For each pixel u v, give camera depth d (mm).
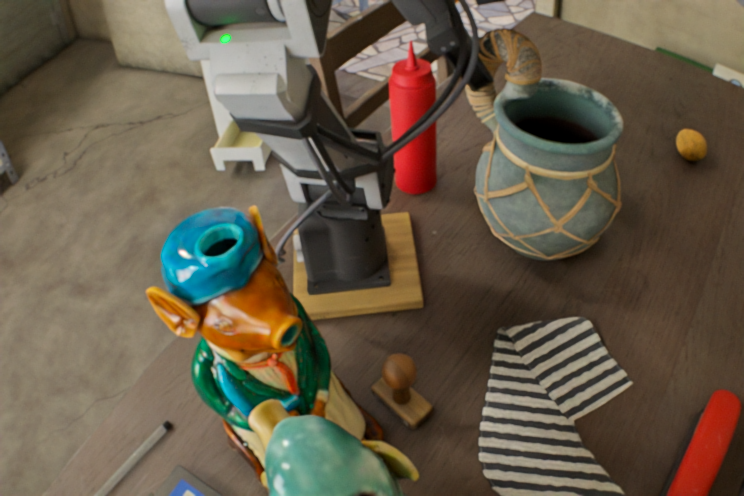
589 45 1030
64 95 2476
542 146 557
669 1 1319
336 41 903
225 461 562
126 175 2020
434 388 608
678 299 668
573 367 613
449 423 585
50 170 2092
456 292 679
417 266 685
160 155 2076
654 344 632
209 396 467
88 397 1468
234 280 394
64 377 1505
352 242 623
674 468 538
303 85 375
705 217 750
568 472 547
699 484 483
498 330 636
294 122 390
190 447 570
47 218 1912
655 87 945
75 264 1762
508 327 631
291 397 472
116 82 2478
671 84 956
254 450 508
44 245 1827
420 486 547
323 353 503
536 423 579
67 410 1443
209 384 462
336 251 635
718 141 857
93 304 1659
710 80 976
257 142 1987
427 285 685
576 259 705
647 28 1419
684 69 994
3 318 1638
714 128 878
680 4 1306
